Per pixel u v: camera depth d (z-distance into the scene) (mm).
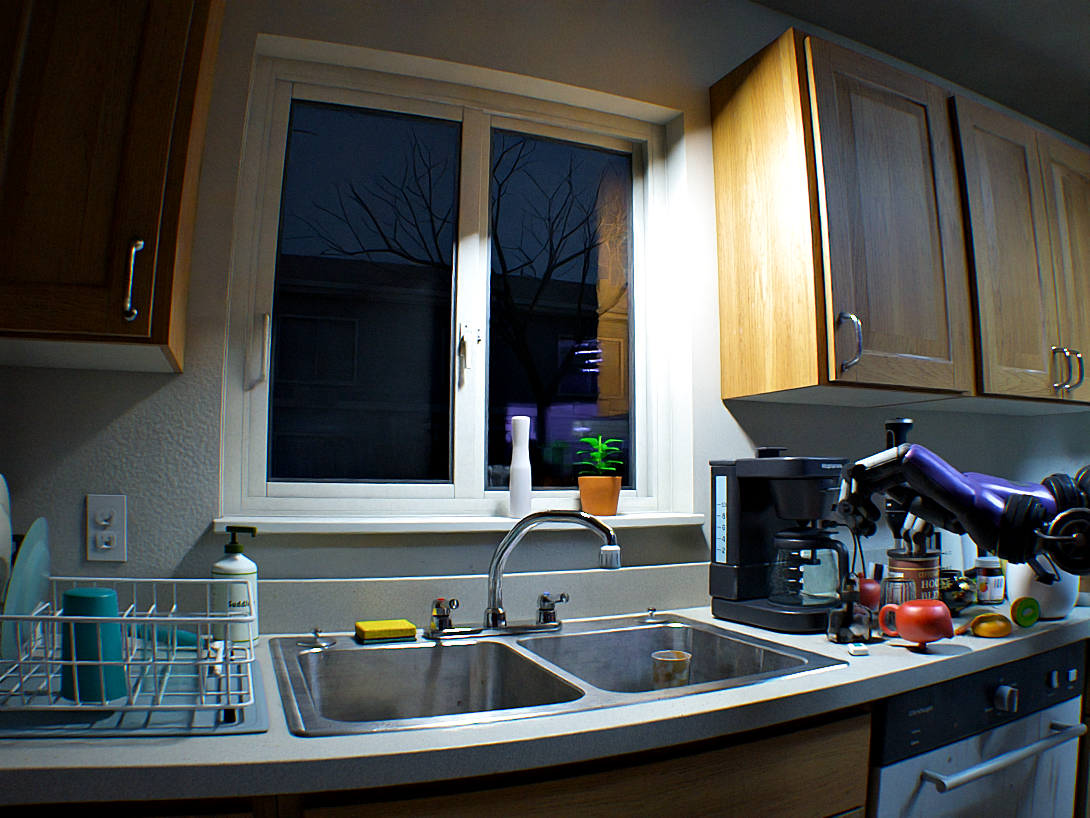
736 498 1458
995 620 1180
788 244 1492
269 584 1265
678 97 1718
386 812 746
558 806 824
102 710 767
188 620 758
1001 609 1418
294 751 717
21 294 866
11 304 860
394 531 1354
